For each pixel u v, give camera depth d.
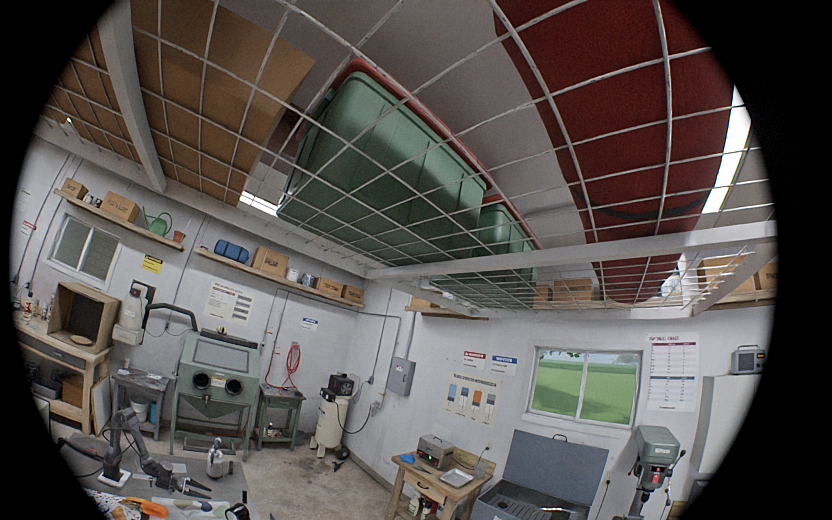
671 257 0.361
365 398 3.114
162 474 0.549
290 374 3.003
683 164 0.164
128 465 0.562
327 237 0.712
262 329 2.959
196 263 2.463
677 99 0.110
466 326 2.417
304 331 3.362
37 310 0.907
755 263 0.180
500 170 1.076
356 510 1.727
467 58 0.165
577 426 1.290
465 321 2.448
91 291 1.407
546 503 1.112
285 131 0.938
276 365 3.015
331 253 0.865
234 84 0.236
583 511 0.895
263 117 0.278
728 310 0.707
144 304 1.849
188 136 0.320
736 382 0.464
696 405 0.703
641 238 0.311
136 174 0.440
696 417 0.669
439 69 0.664
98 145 0.320
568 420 1.412
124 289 1.817
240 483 0.911
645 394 1.018
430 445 1.793
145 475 0.580
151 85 0.200
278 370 3.023
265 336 2.973
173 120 0.278
